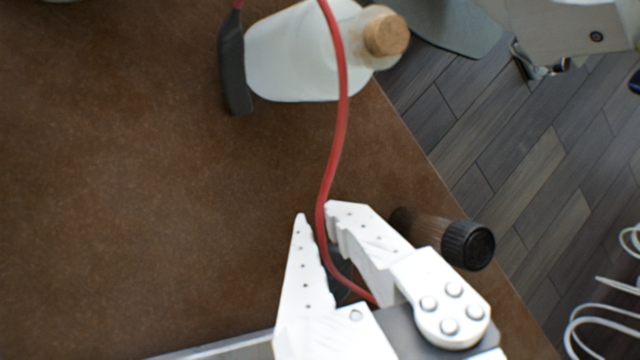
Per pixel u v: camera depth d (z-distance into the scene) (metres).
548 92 1.611
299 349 0.144
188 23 0.209
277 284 0.247
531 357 0.358
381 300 0.182
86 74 0.193
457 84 1.415
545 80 1.595
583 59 1.100
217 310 0.234
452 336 0.138
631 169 1.914
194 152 0.218
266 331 0.244
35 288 0.194
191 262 0.224
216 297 0.232
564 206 1.738
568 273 1.807
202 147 0.219
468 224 0.228
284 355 0.146
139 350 0.218
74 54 0.190
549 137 1.645
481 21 1.408
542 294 1.749
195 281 0.226
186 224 0.220
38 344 0.198
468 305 0.144
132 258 0.211
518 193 1.609
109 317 0.210
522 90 1.549
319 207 0.191
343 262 0.248
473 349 0.141
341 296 0.252
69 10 0.187
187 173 0.217
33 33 0.182
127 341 0.215
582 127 1.725
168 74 0.208
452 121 1.425
